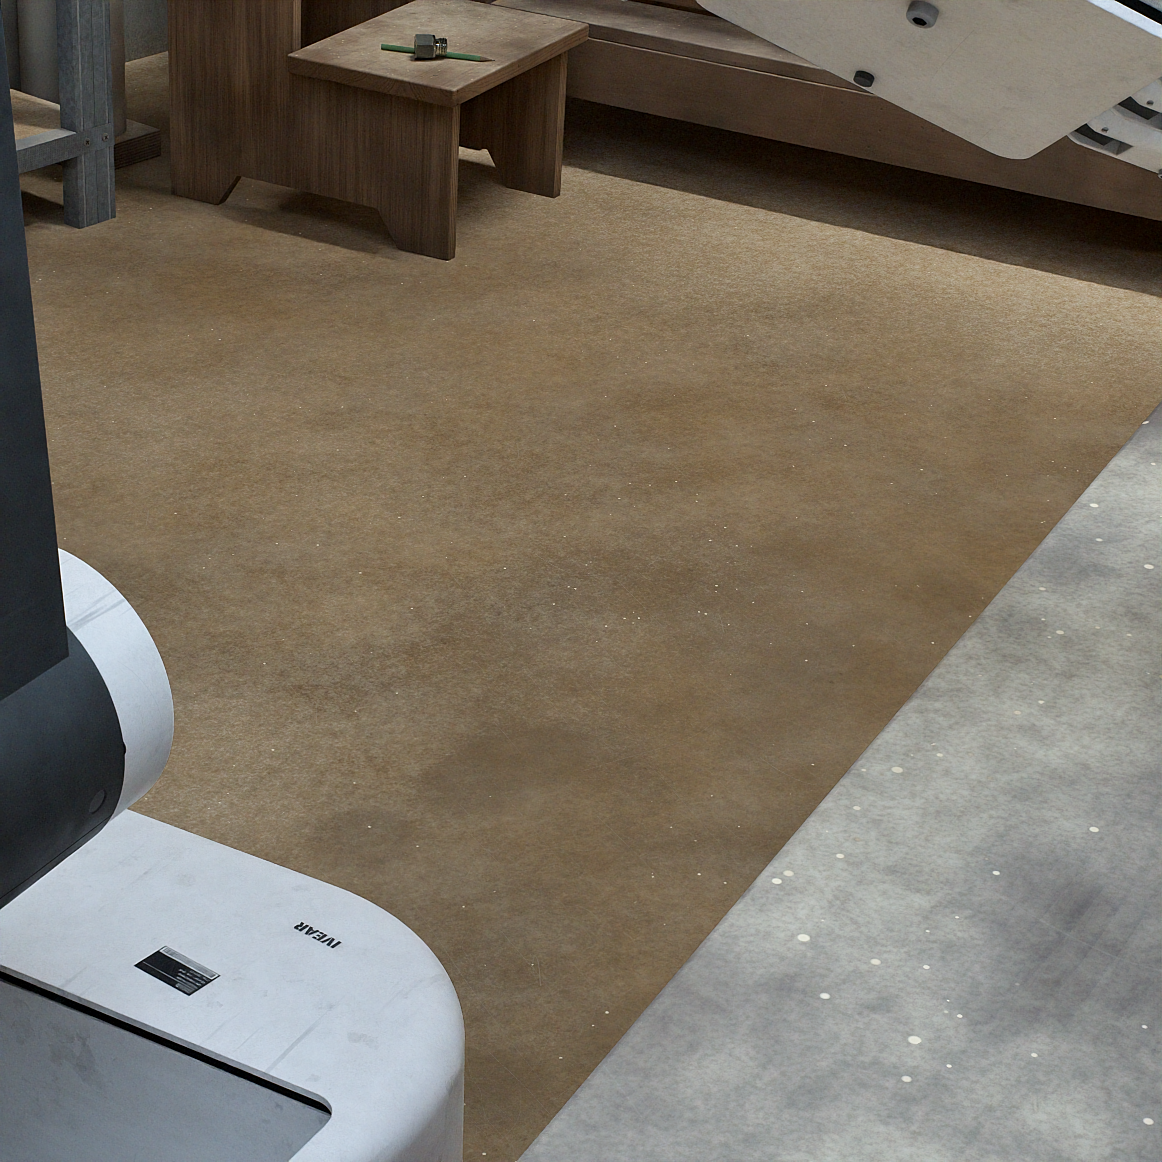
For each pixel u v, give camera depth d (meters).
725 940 0.500
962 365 2.961
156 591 2.393
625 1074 0.463
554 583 2.448
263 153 3.225
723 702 2.271
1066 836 0.538
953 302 3.130
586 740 2.203
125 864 1.342
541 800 2.118
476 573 2.457
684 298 3.096
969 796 0.550
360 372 2.855
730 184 3.461
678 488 2.641
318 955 1.282
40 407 1.029
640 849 2.063
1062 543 0.657
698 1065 0.466
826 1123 0.454
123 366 2.836
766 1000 0.484
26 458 1.027
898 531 2.581
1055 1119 0.458
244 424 2.721
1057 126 0.545
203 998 1.247
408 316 3.002
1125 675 0.599
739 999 0.484
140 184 3.342
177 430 2.700
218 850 1.357
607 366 2.905
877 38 0.538
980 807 0.546
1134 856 0.533
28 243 3.141
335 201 3.325
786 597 2.447
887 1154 0.447
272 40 3.154
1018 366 2.967
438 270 3.133
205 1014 1.236
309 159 3.197
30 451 1.029
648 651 2.343
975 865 0.527
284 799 2.099
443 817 2.088
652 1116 0.453
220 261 3.122
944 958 0.498
